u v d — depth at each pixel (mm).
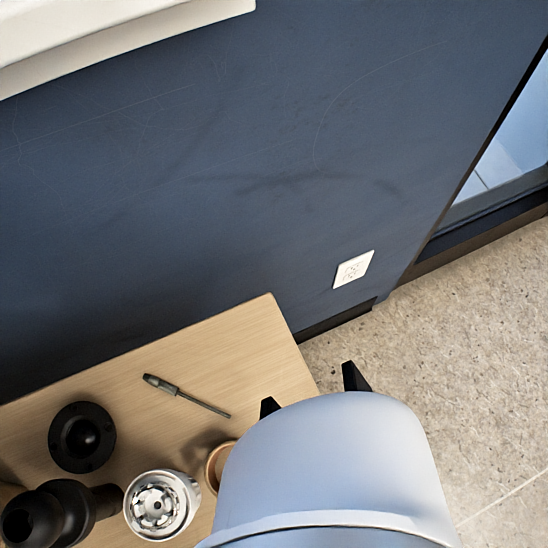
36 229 343
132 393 401
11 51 143
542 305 1197
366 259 787
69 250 389
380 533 85
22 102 240
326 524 86
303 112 366
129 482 369
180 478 313
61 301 460
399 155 508
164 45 252
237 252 548
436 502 104
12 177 285
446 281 1230
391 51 342
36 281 406
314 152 427
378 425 123
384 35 323
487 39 378
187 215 427
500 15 354
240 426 389
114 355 675
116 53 228
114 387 403
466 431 1067
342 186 515
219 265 558
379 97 392
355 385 154
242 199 446
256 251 569
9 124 248
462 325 1179
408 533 88
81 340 571
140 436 385
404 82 387
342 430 122
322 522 87
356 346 1161
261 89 322
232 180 410
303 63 316
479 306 1199
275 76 316
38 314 461
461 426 1073
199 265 533
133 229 407
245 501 115
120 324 582
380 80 370
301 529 86
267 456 124
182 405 397
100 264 433
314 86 343
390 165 520
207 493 366
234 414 393
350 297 1003
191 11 225
